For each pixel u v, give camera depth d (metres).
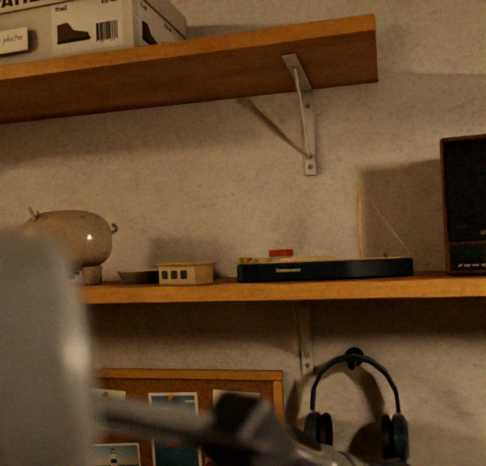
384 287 0.723
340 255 0.979
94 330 1.096
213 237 1.037
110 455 1.071
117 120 1.087
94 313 1.096
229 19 1.032
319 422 0.920
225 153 1.032
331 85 0.970
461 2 0.933
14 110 1.046
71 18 0.855
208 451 0.188
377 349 0.962
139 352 1.072
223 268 1.032
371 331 0.965
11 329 0.098
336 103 0.983
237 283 0.807
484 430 0.919
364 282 0.730
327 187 0.986
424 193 0.945
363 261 0.801
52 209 1.121
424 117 0.946
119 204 1.085
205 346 1.039
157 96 0.993
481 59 0.925
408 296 0.716
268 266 0.816
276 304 1.007
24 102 0.996
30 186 1.134
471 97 0.928
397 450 0.861
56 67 0.844
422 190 0.946
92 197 1.099
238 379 1.006
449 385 0.933
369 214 0.967
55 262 0.110
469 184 0.744
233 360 1.026
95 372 0.113
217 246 1.035
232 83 0.935
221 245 1.033
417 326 0.946
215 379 1.017
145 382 1.055
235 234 1.027
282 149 1.006
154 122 1.068
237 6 1.029
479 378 0.922
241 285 0.771
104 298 0.822
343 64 0.861
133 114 1.079
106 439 1.075
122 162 1.084
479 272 0.744
